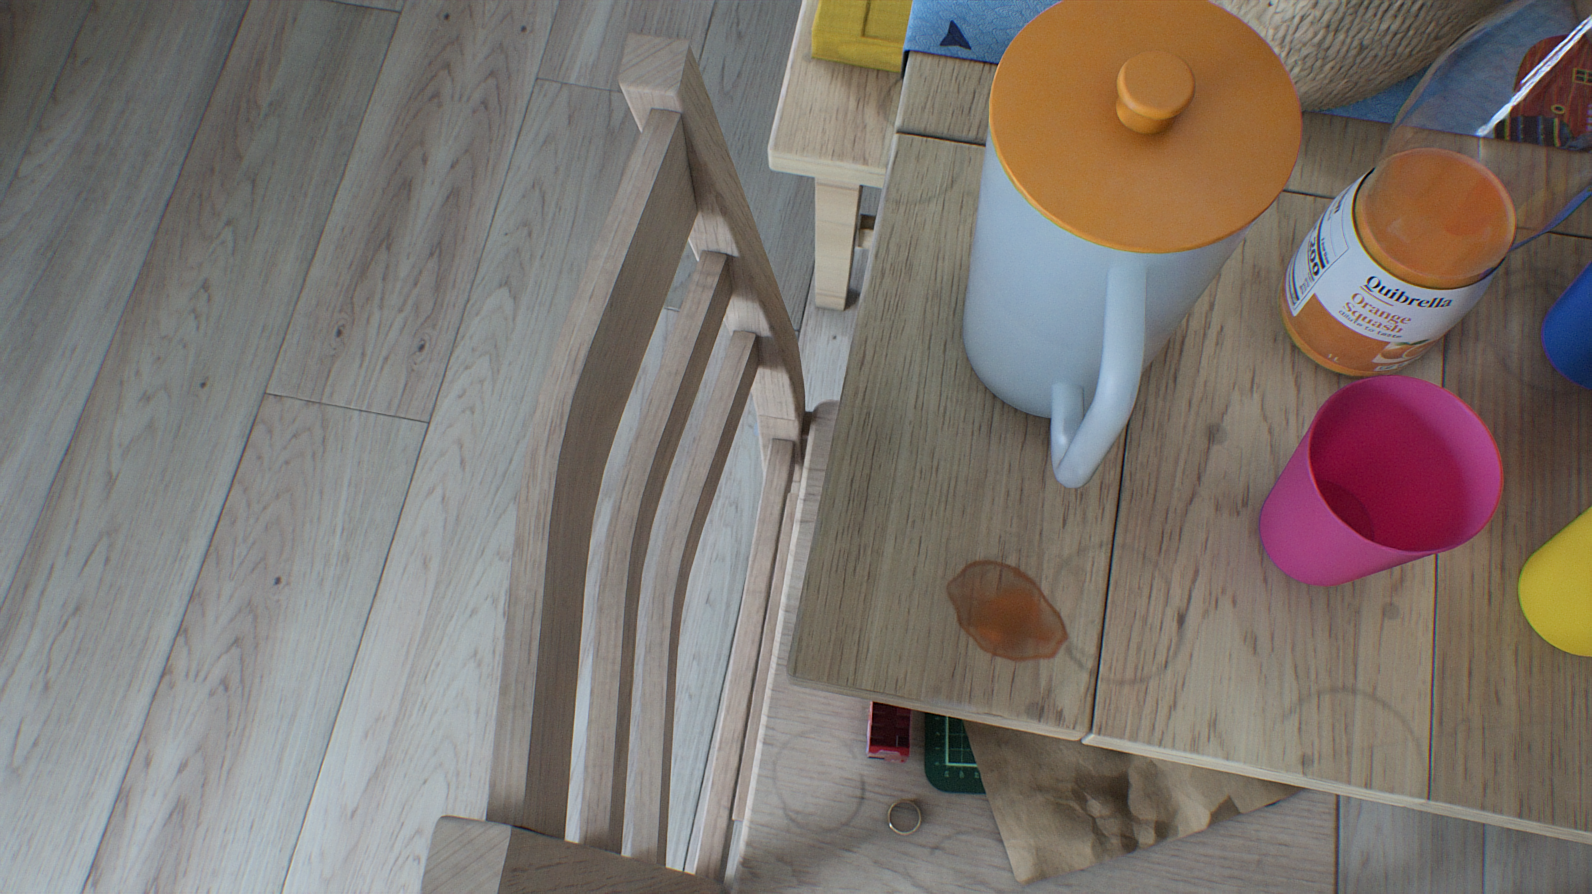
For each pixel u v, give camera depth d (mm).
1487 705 603
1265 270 679
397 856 1307
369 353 1493
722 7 1647
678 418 721
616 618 658
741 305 787
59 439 1462
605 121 1593
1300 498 556
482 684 1364
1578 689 605
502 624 1385
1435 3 620
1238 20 500
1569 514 633
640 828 720
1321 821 875
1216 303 673
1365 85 681
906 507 639
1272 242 685
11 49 1638
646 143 599
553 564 548
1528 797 589
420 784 1330
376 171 1573
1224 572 626
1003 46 726
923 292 678
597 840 622
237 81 1619
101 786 1334
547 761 543
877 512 638
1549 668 609
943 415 655
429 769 1335
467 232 1544
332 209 1557
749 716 945
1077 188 475
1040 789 878
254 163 1580
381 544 1417
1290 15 644
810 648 616
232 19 1650
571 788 1327
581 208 1553
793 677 614
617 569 667
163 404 1475
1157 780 880
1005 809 874
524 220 1549
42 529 1427
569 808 1321
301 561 1411
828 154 1053
